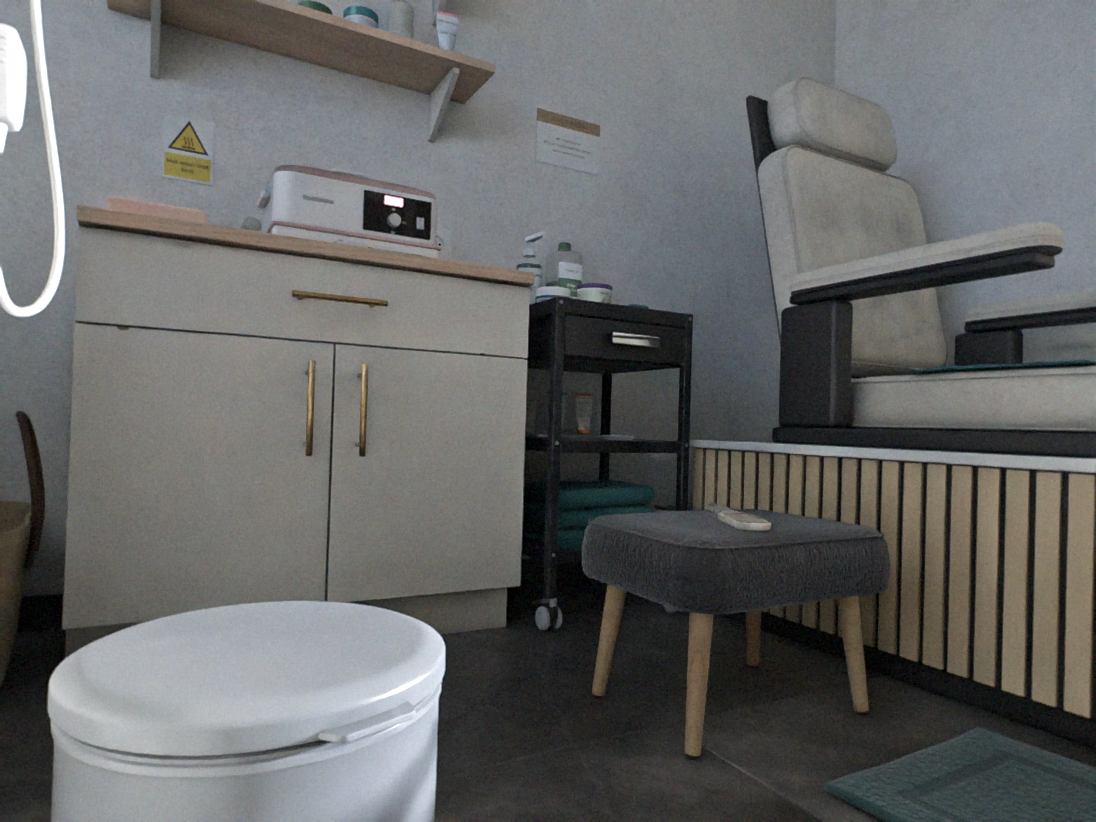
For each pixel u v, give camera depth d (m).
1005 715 1.115
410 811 0.383
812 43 2.498
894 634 1.254
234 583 1.209
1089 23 1.852
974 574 1.144
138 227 1.120
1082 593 1.003
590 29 2.044
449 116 1.833
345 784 0.345
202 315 1.183
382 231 1.401
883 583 1.075
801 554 0.992
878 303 1.734
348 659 0.390
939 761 0.940
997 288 2.033
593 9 2.049
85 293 1.103
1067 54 1.895
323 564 1.281
